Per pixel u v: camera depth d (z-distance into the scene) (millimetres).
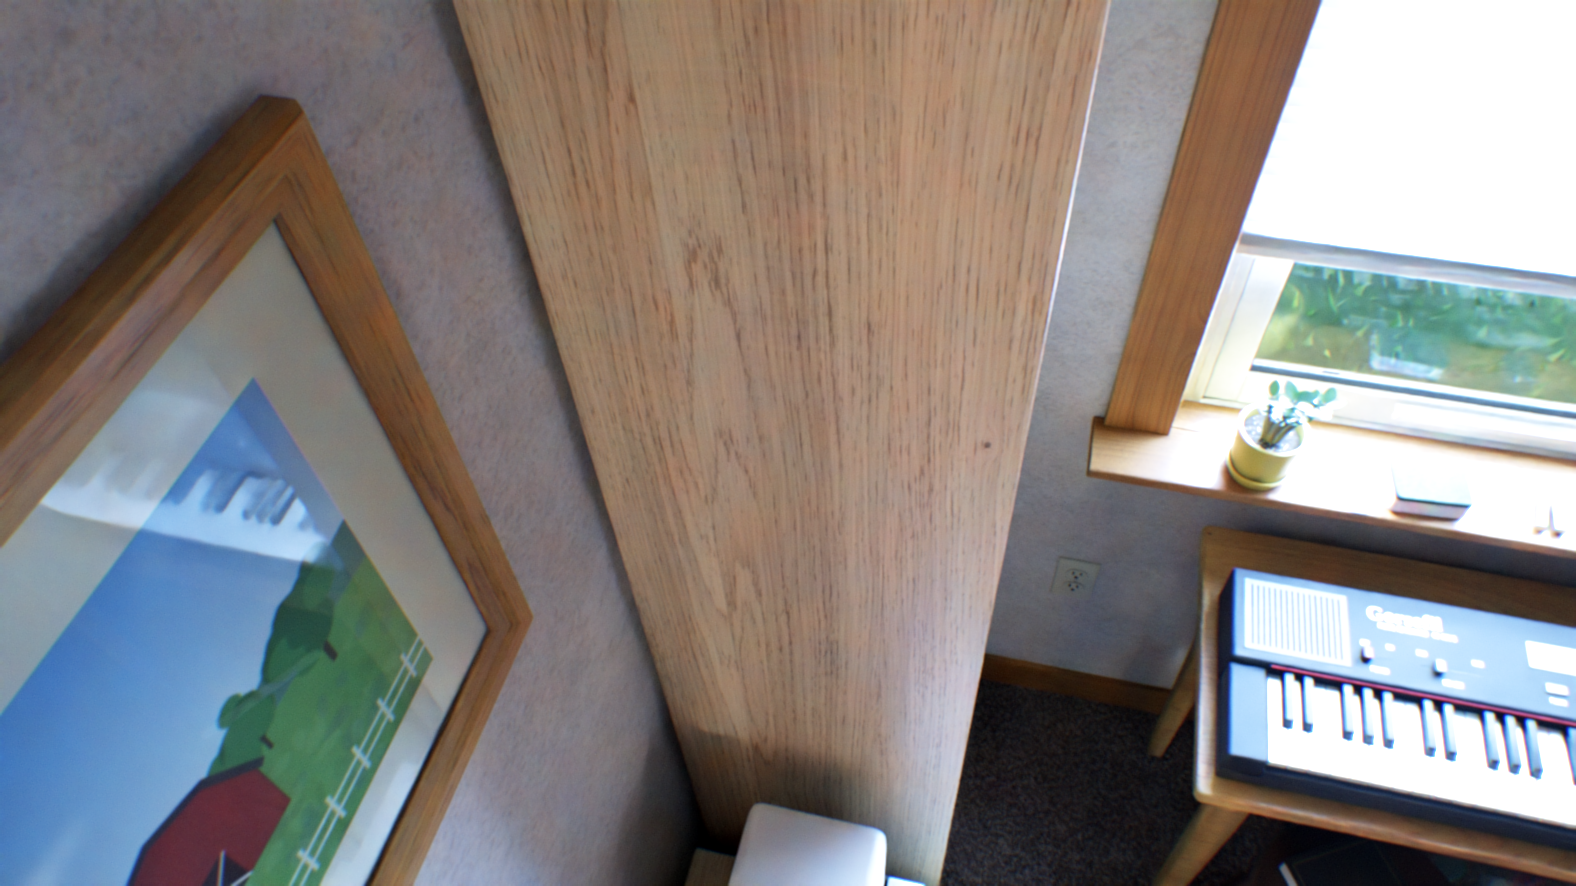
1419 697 1345
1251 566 1550
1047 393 1518
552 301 618
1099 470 1467
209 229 348
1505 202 1146
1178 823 1985
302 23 410
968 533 697
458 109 527
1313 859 1468
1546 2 985
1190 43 1079
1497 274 1210
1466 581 1523
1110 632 1955
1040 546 1803
